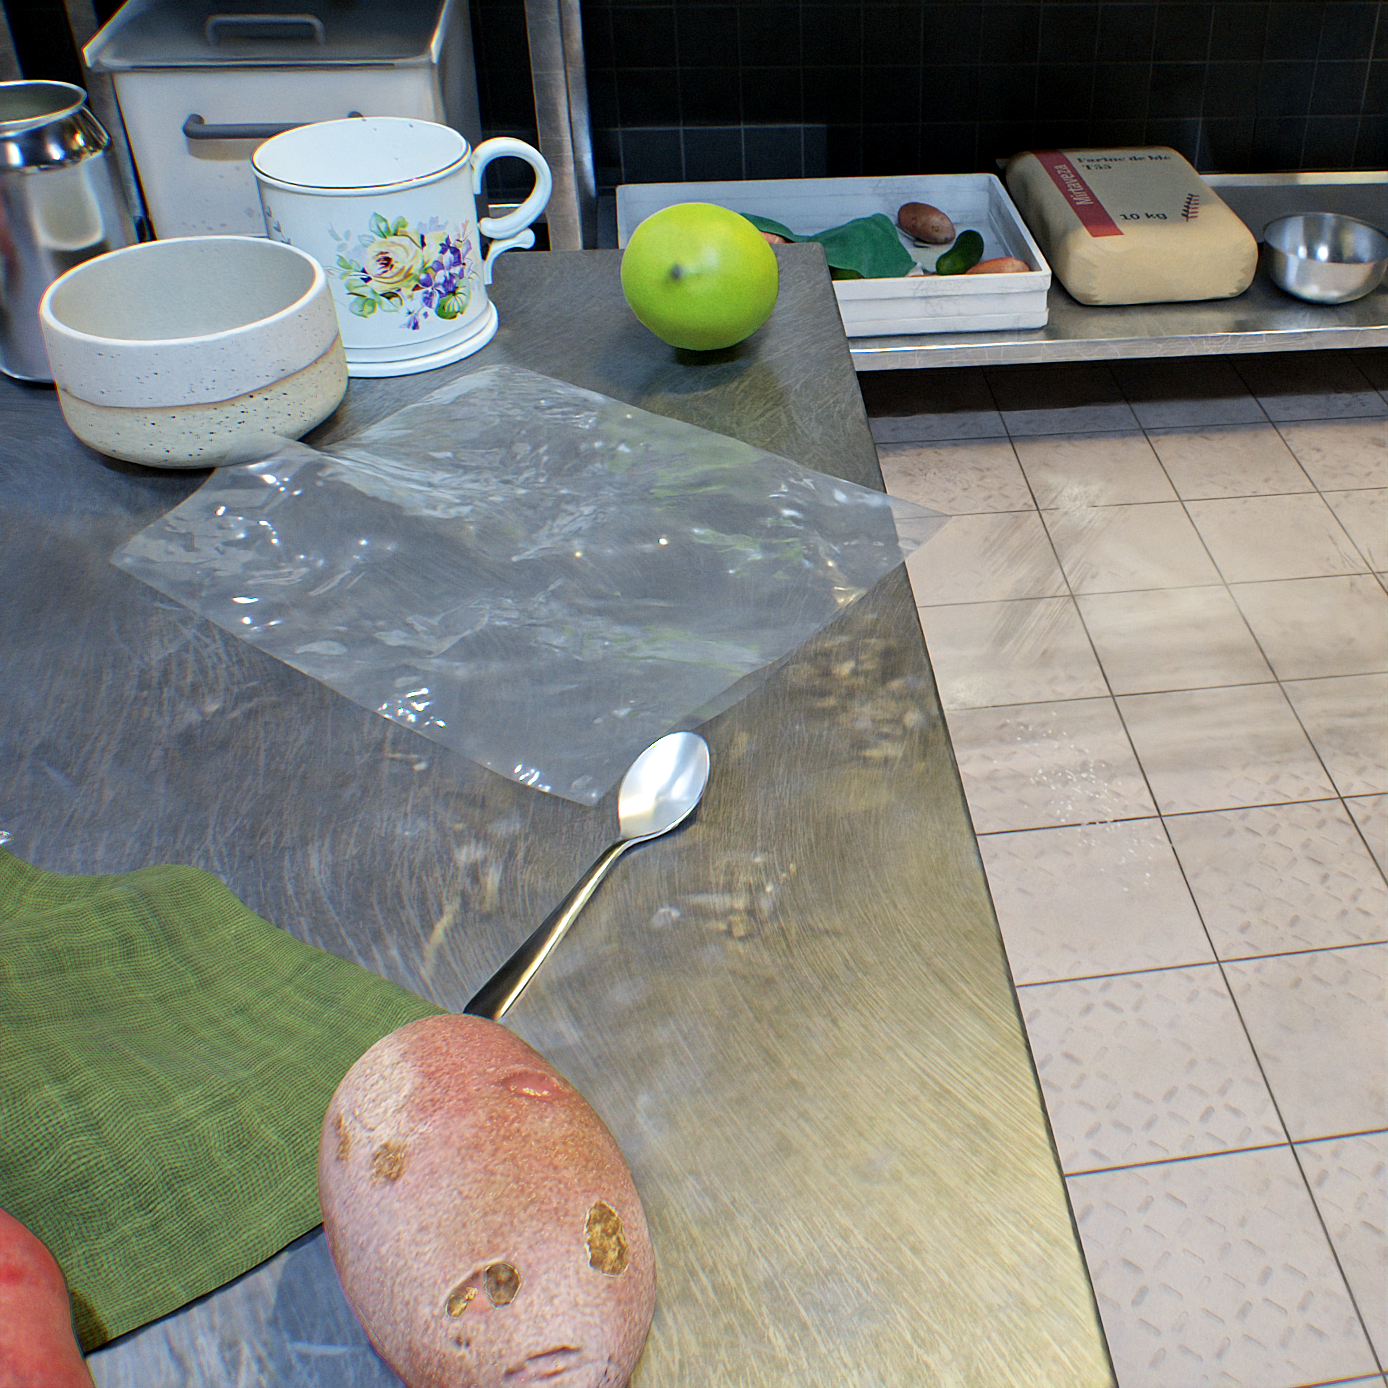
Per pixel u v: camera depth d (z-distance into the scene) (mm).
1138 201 2492
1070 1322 357
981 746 1887
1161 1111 1474
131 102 1915
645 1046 413
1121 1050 1530
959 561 2206
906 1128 397
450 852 467
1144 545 2262
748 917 452
